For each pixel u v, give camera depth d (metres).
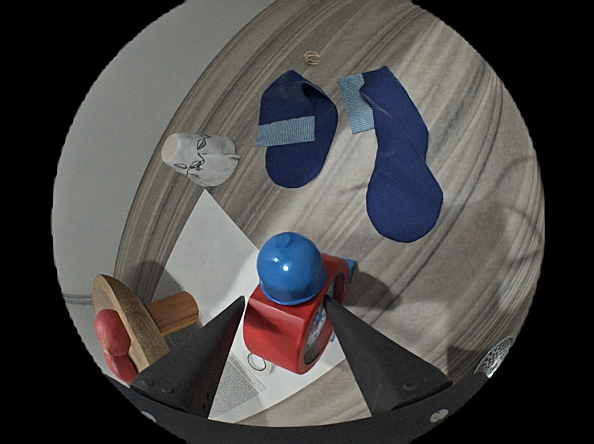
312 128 0.272
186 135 0.267
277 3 0.324
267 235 0.295
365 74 0.248
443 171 0.212
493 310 0.174
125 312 0.214
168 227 0.384
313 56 0.281
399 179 0.225
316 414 0.252
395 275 0.230
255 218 0.304
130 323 0.208
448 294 0.204
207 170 0.295
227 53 0.359
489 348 0.165
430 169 0.219
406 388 0.054
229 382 0.317
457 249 0.203
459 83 0.196
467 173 0.200
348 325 0.117
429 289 0.213
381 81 0.234
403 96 0.222
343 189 0.258
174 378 0.058
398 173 0.224
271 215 0.294
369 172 0.247
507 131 0.169
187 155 0.265
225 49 0.363
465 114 0.198
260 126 0.306
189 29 0.275
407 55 0.225
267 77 0.311
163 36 0.245
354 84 0.254
